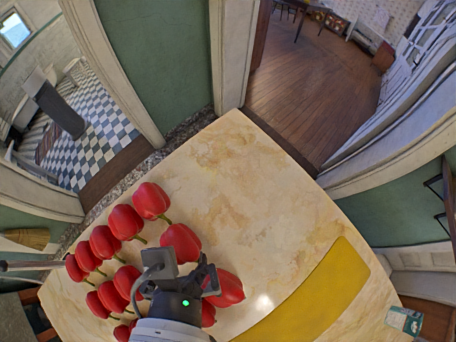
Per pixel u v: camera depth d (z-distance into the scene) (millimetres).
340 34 2399
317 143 1238
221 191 362
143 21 418
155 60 625
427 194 237
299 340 206
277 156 399
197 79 937
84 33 260
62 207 712
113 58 446
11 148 343
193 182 368
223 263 303
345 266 287
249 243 321
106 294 197
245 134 420
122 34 402
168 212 340
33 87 438
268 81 1496
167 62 684
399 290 443
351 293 251
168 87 821
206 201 353
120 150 1165
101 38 335
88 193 1014
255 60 1317
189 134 1229
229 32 620
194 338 92
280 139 1236
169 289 163
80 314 176
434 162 183
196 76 910
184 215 339
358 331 171
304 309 251
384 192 467
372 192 532
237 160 392
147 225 326
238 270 298
